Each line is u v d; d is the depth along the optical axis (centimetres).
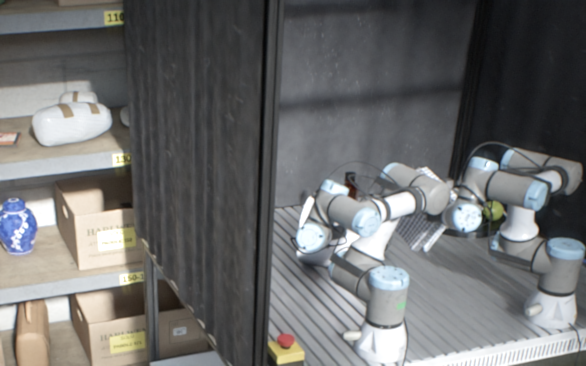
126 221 285.7
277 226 271.5
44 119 263.5
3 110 296.7
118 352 313.1
